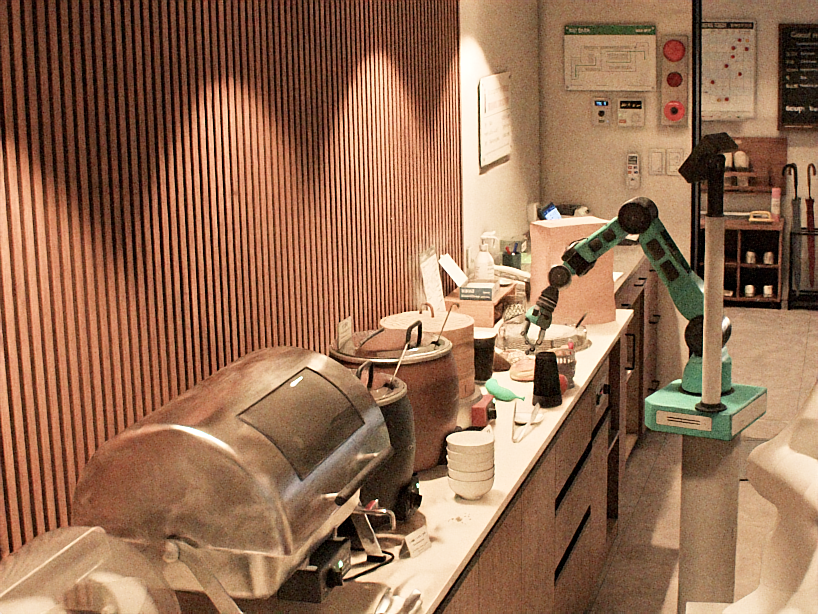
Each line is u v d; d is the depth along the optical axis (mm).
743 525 5729
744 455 6553
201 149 3364
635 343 6510
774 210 9423
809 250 9392
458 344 4006
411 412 3349
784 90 9412
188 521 2571
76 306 2852
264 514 2526
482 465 3478
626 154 6818
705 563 4324
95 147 2888
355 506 3037
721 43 9470
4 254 2588
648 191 6824
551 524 4247
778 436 2711
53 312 2771
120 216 3003
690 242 6816
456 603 3230
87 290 2887
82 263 2877
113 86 2947
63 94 2766
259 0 3656
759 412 4272
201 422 2574
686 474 4316
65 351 2810
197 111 3347
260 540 2539
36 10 2651
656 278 6849
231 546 2557
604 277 5248
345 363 3647
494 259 6078
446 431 3697
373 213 4599
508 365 4666
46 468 2755
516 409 4256
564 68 6805
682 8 6603
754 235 9667
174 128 3231
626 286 5938
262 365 2931
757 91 9480
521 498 3834
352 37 4326
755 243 9676
